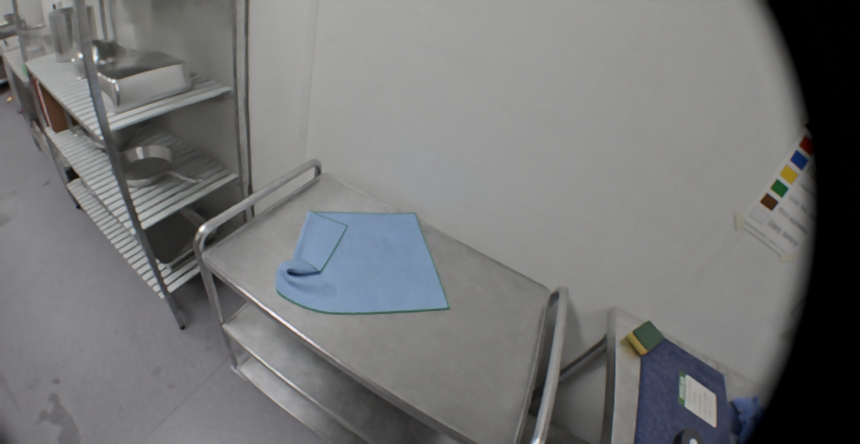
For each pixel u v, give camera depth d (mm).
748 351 560
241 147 1212
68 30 1072
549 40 579
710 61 420
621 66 526
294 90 999
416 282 755
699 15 396
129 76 843
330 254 774
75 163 1213
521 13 582
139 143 1411
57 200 1768
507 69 654
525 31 595
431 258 826
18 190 1736
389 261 793
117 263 1543
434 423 510
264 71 1026
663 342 665
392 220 917
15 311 1143
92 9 1140
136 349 1229
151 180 1176
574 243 754
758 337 532
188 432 1033
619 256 700
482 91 707
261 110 1125
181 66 985
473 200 857
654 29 458
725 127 450
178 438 1004
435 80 753
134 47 1413
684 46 439
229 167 1419
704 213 540
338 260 766
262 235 786
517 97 671
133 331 1289
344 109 935
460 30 664
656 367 603
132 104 887
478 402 548
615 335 679
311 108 999
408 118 842
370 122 910
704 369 600
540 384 1050
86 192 1605
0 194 1659
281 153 1179
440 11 664
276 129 1131
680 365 609
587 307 811
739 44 370
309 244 786
